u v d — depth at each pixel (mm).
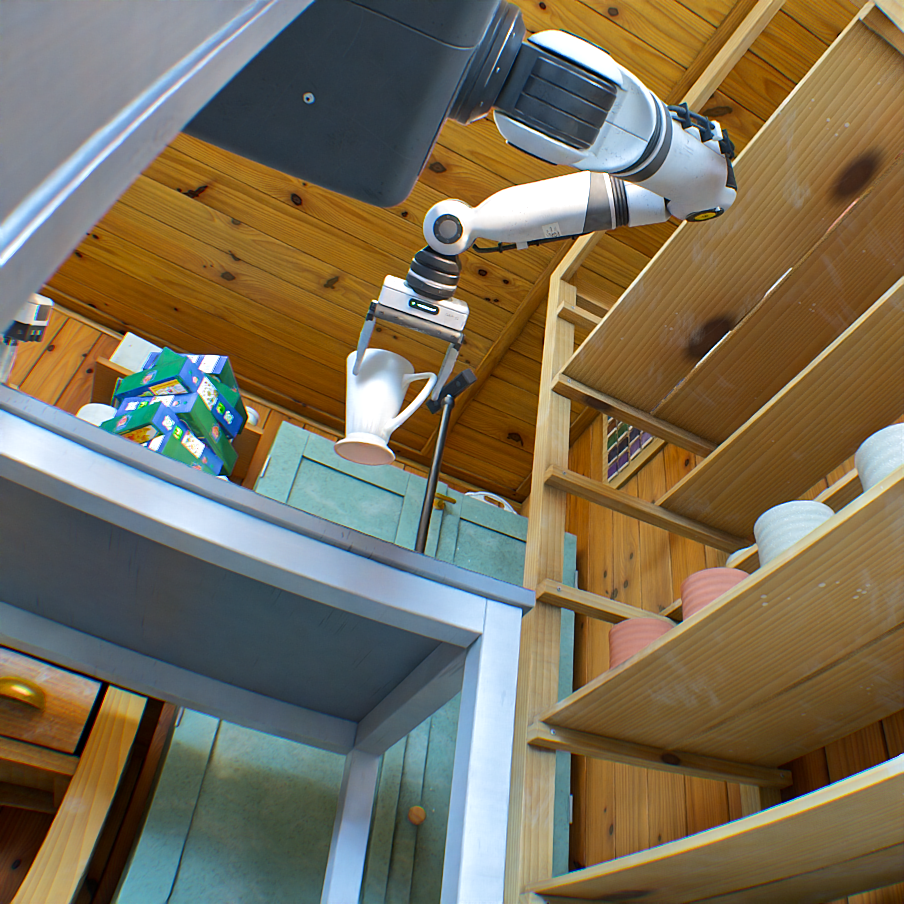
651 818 1265
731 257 1173
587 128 610
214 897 976
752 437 1142
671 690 808
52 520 718
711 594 813
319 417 2232
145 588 806
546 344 1462
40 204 112
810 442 1152
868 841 577
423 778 1314
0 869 1121
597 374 1338
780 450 1163
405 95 441
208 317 1992
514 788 843
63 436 622
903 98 992
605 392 1368
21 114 91
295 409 2208
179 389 916
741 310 1243
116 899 940
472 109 582
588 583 1875
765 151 1051
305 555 700
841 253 1167
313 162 469
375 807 1212
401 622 742
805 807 489
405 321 920
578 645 1779
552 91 585
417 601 738
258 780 1138
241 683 980
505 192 906
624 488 1923
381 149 465
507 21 562
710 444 1451
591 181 902
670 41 1582
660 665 763
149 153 152
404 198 502
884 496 571
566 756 1507
